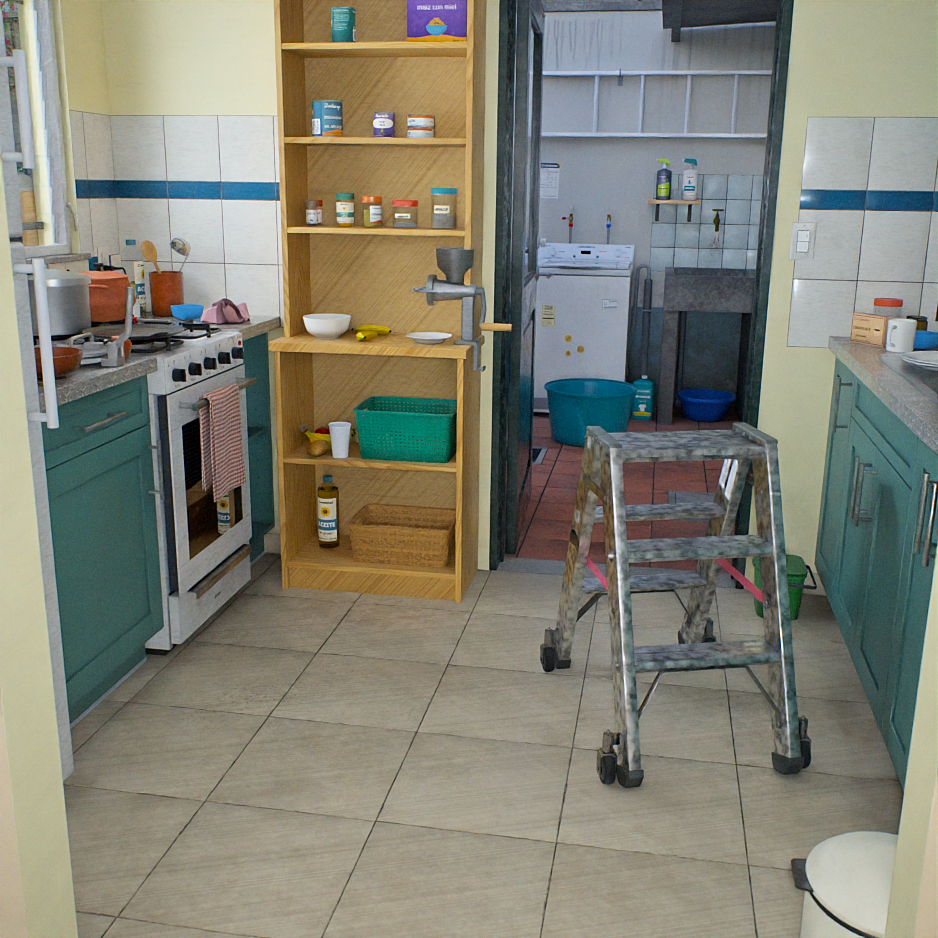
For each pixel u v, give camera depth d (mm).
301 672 3010
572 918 2010
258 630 3288
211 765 2522
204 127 3609
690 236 6614
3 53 1999
